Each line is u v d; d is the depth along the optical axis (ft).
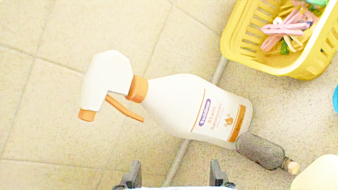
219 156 1.690
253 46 1.559
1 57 1.154
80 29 1.271
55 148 1.427
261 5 1.486
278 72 1.176
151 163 1.824
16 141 1.312
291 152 1.366
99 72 1.019
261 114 1.534
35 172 1.421
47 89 1.295
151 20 1.437
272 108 1.492
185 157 1.907
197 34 1.625
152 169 1.850
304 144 1.328
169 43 1.546
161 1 1.427
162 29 1.490
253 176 1.492
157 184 1.932
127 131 1.622
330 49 1.247
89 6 1.255
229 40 1.469
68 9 1.215
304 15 1.371
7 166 1.336
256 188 1.464
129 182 0.749
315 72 1.344
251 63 1.290
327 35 1.170
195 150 1.851
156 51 1.521
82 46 1.303
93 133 1.508
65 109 1.375
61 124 1.394
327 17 1.072
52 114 1.351
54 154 1.436
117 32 1.366
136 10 1.375
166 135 1.799
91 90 1.017
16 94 1.235
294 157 1.350
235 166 1.590
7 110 1.241
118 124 1.570
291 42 1.376
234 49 1.481
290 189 1.333
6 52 1.156
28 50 1.194
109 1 1.292
